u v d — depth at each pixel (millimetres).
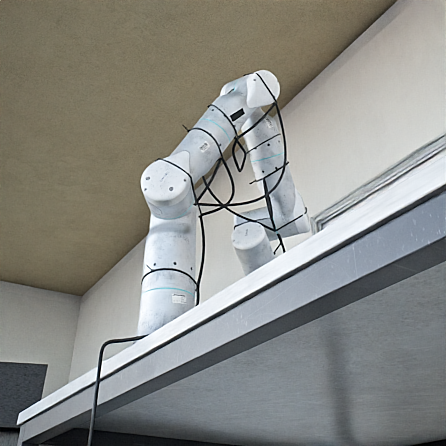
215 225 4054
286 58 3409
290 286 763
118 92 3659
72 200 4739
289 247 3160
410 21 2889
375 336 975
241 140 4065
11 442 2041
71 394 1312
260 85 1500
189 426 1604
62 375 5802
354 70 3180
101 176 4446
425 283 793
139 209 4854
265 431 1659
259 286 809
